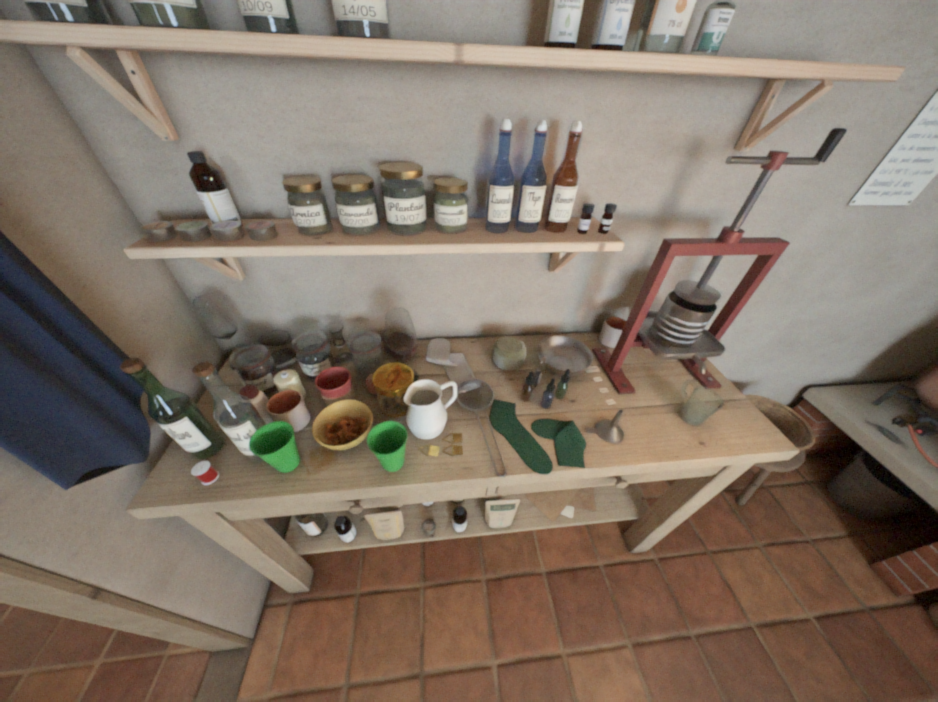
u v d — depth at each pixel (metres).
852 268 1.095
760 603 1.246
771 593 1.272
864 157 0.849
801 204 0.918
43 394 0.509
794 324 1.251
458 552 1.346
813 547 1.404
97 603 0.639
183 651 1.098
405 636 1.141
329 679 1.054
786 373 1.463
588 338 1.116
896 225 0.998
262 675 1.057
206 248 0.653
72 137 0.630
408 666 1.083
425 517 1.258
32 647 1.090
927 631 1.197
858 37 0.678
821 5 0.638
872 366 1.503
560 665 1.097
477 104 0.685
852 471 1.493
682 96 0.714
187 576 0.857
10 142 0.536
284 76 0.624
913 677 1.102
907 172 0.884
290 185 0.646
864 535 1.449
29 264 0.508
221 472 0.708
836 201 0.924
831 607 1.243
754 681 1.082
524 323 1.102
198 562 0.897
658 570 1.319
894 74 0.577
